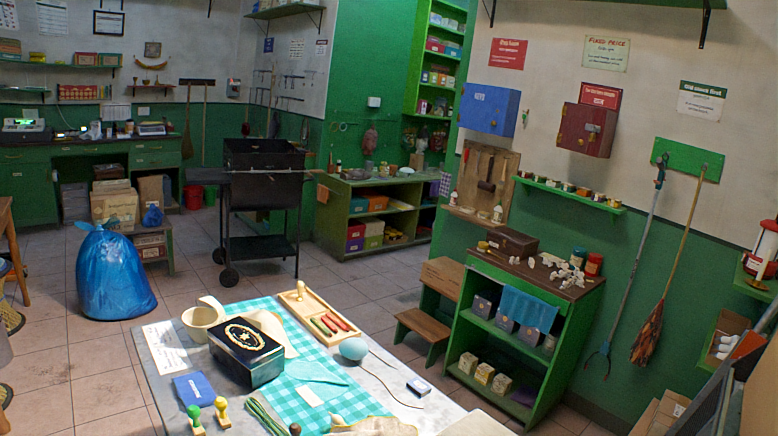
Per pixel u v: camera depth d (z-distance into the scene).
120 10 3.257
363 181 3.498
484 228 2.400
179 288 2.695
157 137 3.588
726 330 1.300
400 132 4.169
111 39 3.302
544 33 1.933
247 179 2.624
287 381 0.911
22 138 2.738
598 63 1.751
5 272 1.740
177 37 3.764
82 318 2.100
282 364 0.914
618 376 1.855
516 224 2.234
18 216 2.881
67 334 1.929
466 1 4.154
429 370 2.306
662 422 1.239
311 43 3.529
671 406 1.324
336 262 3.544
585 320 1.847
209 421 0.742
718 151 1.409
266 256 2.933
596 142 1.677
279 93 4.066
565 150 1.961
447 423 0.857
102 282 2.018
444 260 2.517
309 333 1.118
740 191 1.361
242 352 0.847
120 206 2.526
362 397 0.903
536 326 1.706
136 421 1.525
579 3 1.757
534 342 1.858
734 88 1.319
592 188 1.881
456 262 2.512
